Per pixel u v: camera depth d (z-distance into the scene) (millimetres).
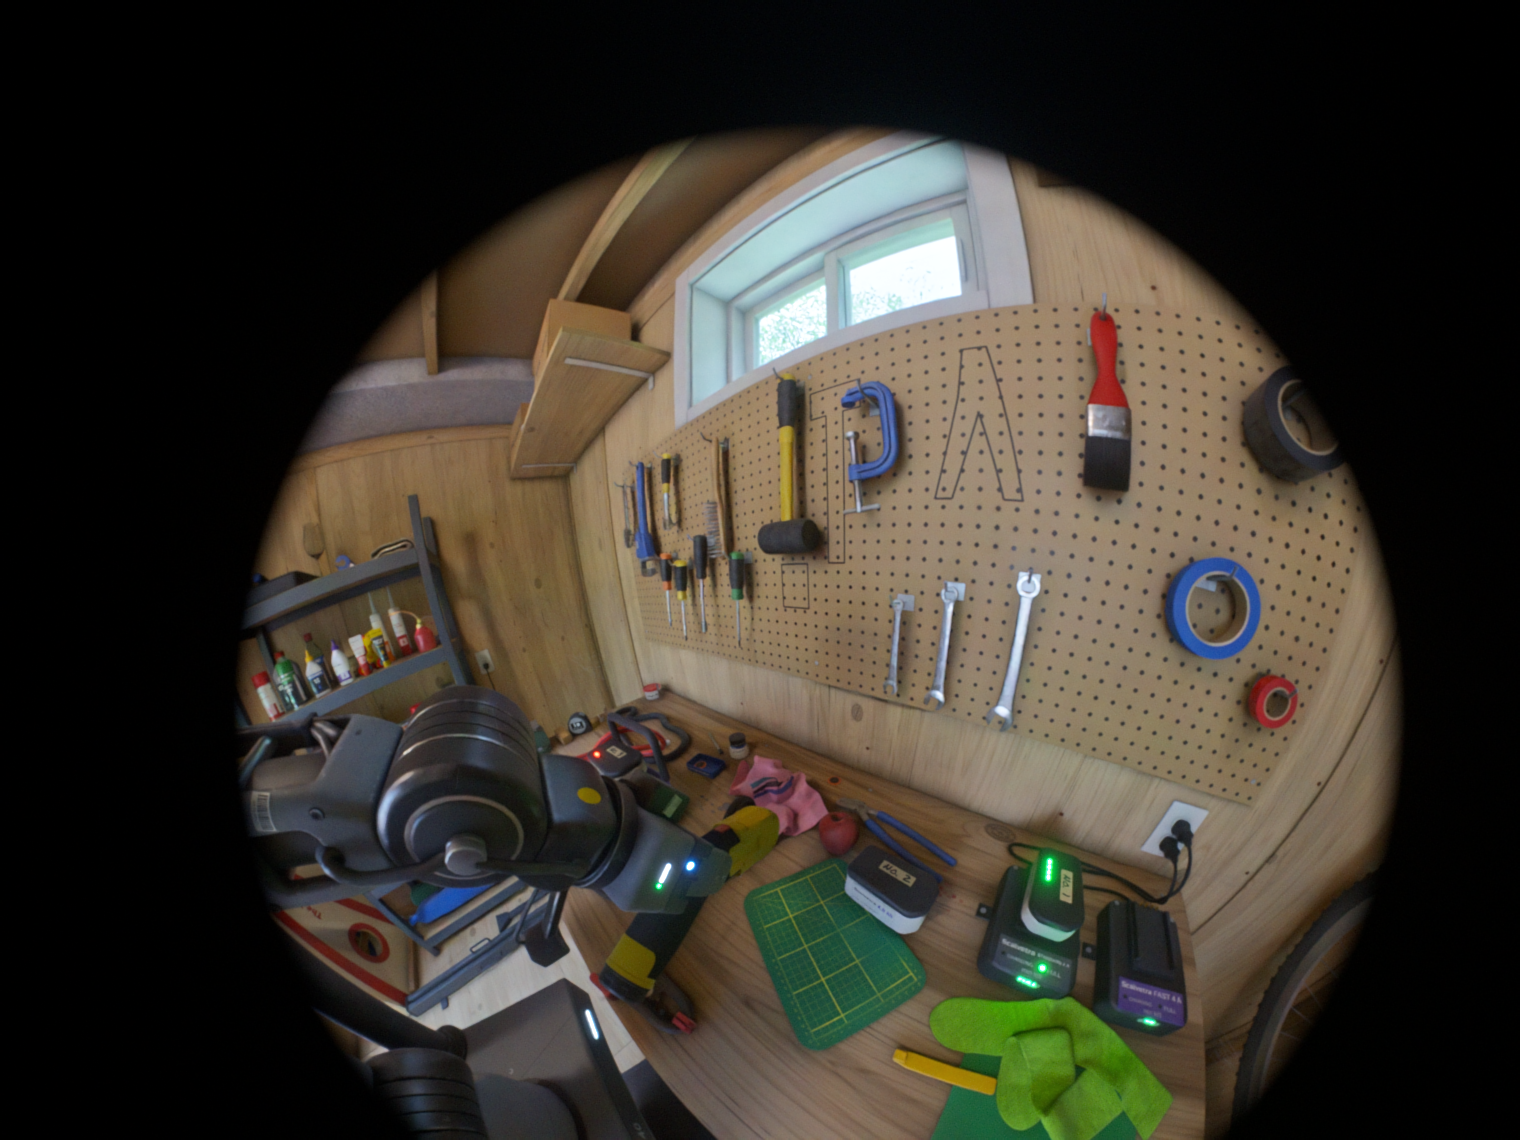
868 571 475
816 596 553
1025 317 183
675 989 273
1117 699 322
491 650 1094
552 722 1449
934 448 336
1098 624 308
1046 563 321
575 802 125
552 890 116
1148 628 269
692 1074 205
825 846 477
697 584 745
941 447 330
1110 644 307
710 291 404
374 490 426
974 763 524
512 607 1131
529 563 1137
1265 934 205
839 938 359
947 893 410
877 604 490
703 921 378
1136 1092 116
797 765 712
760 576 612
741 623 702
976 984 287
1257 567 153
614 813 142
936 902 399
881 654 523
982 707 451
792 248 298
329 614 411
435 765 61
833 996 291
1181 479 178
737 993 294
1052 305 156
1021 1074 180
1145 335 118
